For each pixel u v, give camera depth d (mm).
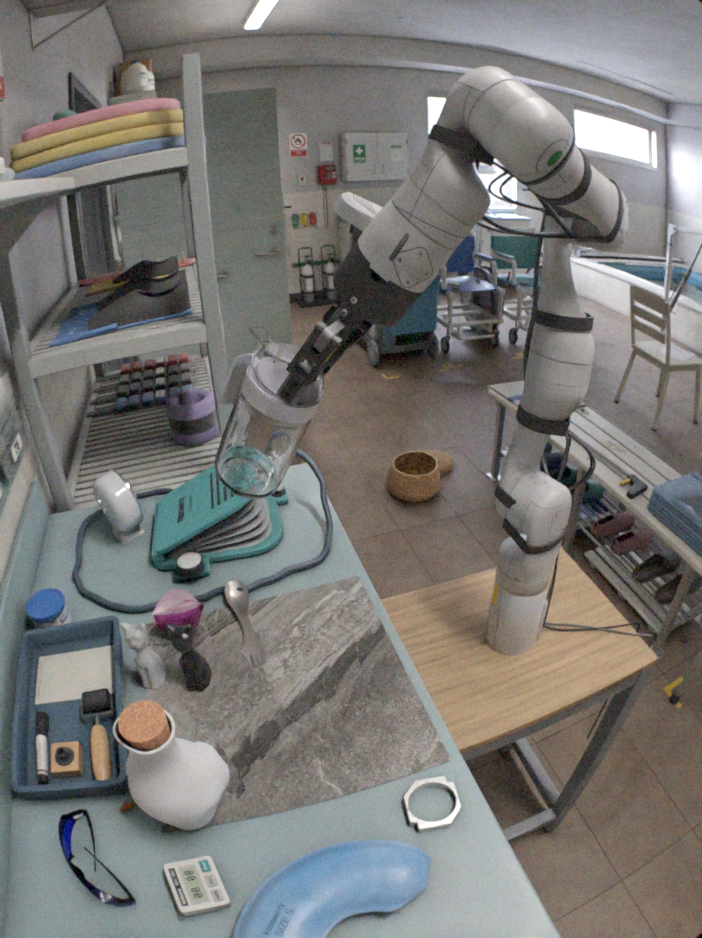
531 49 4452
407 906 463
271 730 684
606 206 520
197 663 721
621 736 1503
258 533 999
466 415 3499
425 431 3333
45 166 863
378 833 552
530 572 810
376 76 5074
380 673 762
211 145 2849
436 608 1027
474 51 4783
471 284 4432
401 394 3810
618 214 552
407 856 487
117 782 564
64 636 795
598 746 1006
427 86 5271
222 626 850
